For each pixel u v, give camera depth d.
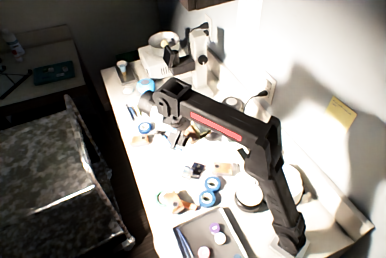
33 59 1.774
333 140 0.751
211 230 0.809
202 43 1.073
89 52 2.076
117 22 2.005
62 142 1.296
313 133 0.819
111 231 1.499
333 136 0.746
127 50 2.186
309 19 0.689
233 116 0.543
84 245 1.459
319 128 0.787
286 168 0.889
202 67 1.158
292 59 0.796
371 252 0.773
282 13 0.774
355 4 0.566
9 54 1.824
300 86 0.802
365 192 0.712
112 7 1.922
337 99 0.686
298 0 0.703
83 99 2.339
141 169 0.990
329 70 0.681
